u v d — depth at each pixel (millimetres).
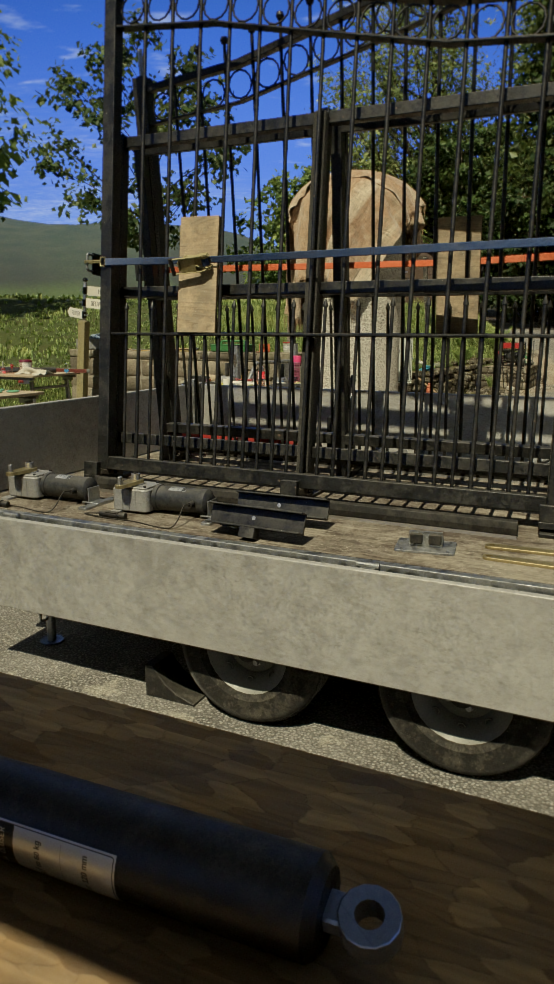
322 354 2414
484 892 280
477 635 1739
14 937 259
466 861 296
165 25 2537
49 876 288
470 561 1878
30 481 2515
